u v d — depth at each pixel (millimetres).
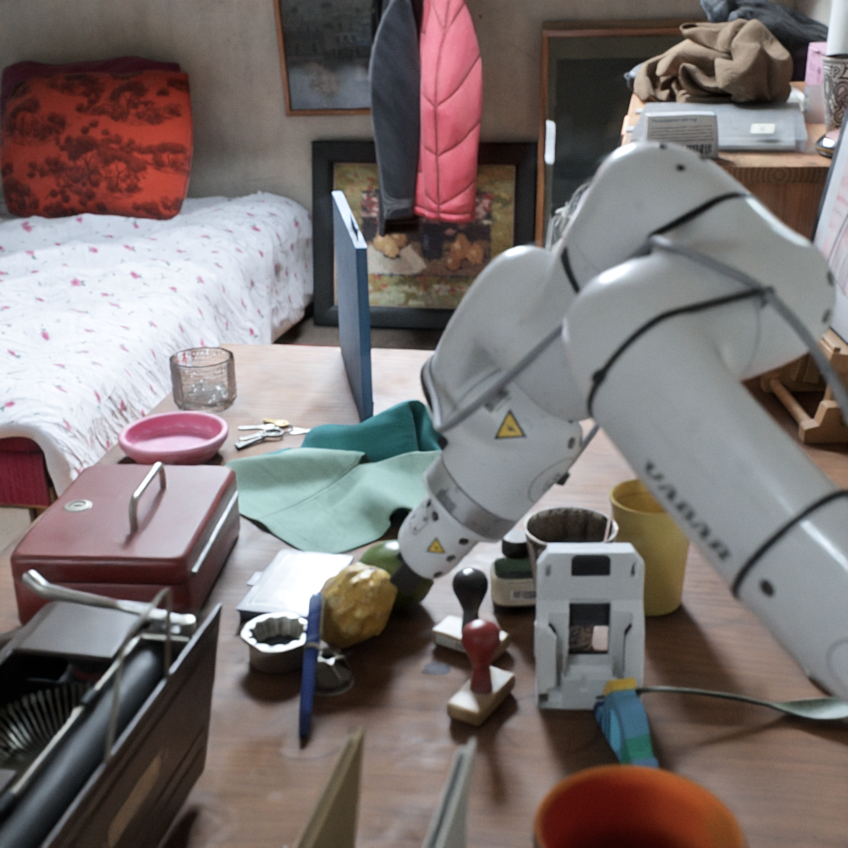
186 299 3344
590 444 1449
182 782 840
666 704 974
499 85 4053
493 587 1098
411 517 933
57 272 3273
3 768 844
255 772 909
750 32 1991
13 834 686
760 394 1585
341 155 4195
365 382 1471
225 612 1118
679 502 605
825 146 1642
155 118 3934
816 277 683
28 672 934
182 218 3960
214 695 1000
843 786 884
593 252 743
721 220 691
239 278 3639
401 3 3410
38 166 3993
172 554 1069
